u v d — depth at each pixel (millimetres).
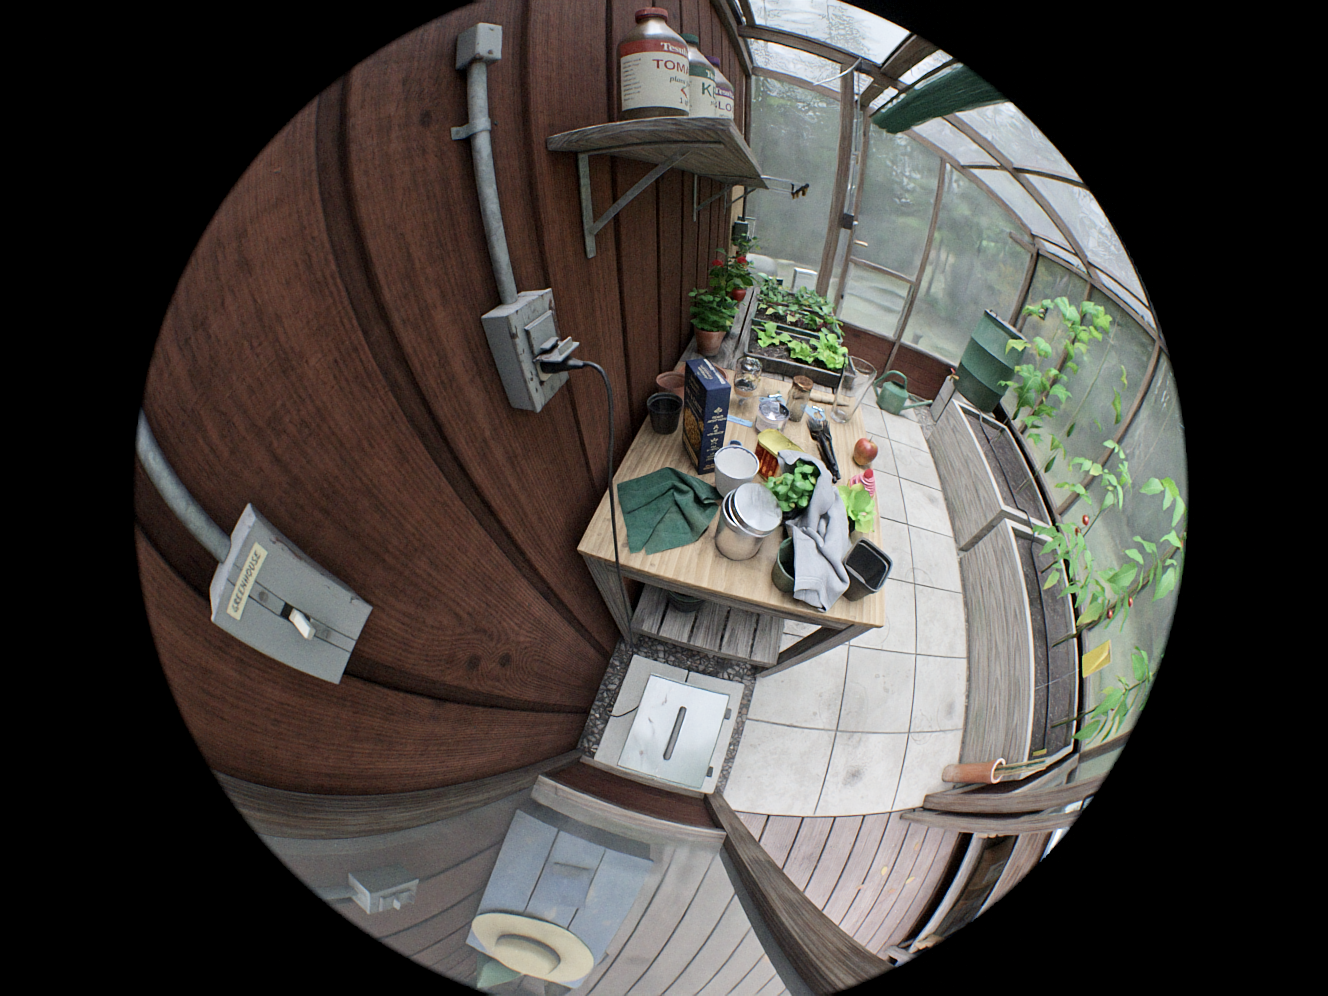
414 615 252
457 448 283
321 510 145
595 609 845
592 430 583
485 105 95
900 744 819
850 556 507
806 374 874
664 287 730
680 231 711
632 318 607
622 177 365
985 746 573
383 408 186
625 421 736
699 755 570
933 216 1064
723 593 515
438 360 227
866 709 951
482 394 297
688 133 183
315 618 116
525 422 385
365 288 135
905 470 1735
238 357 52
